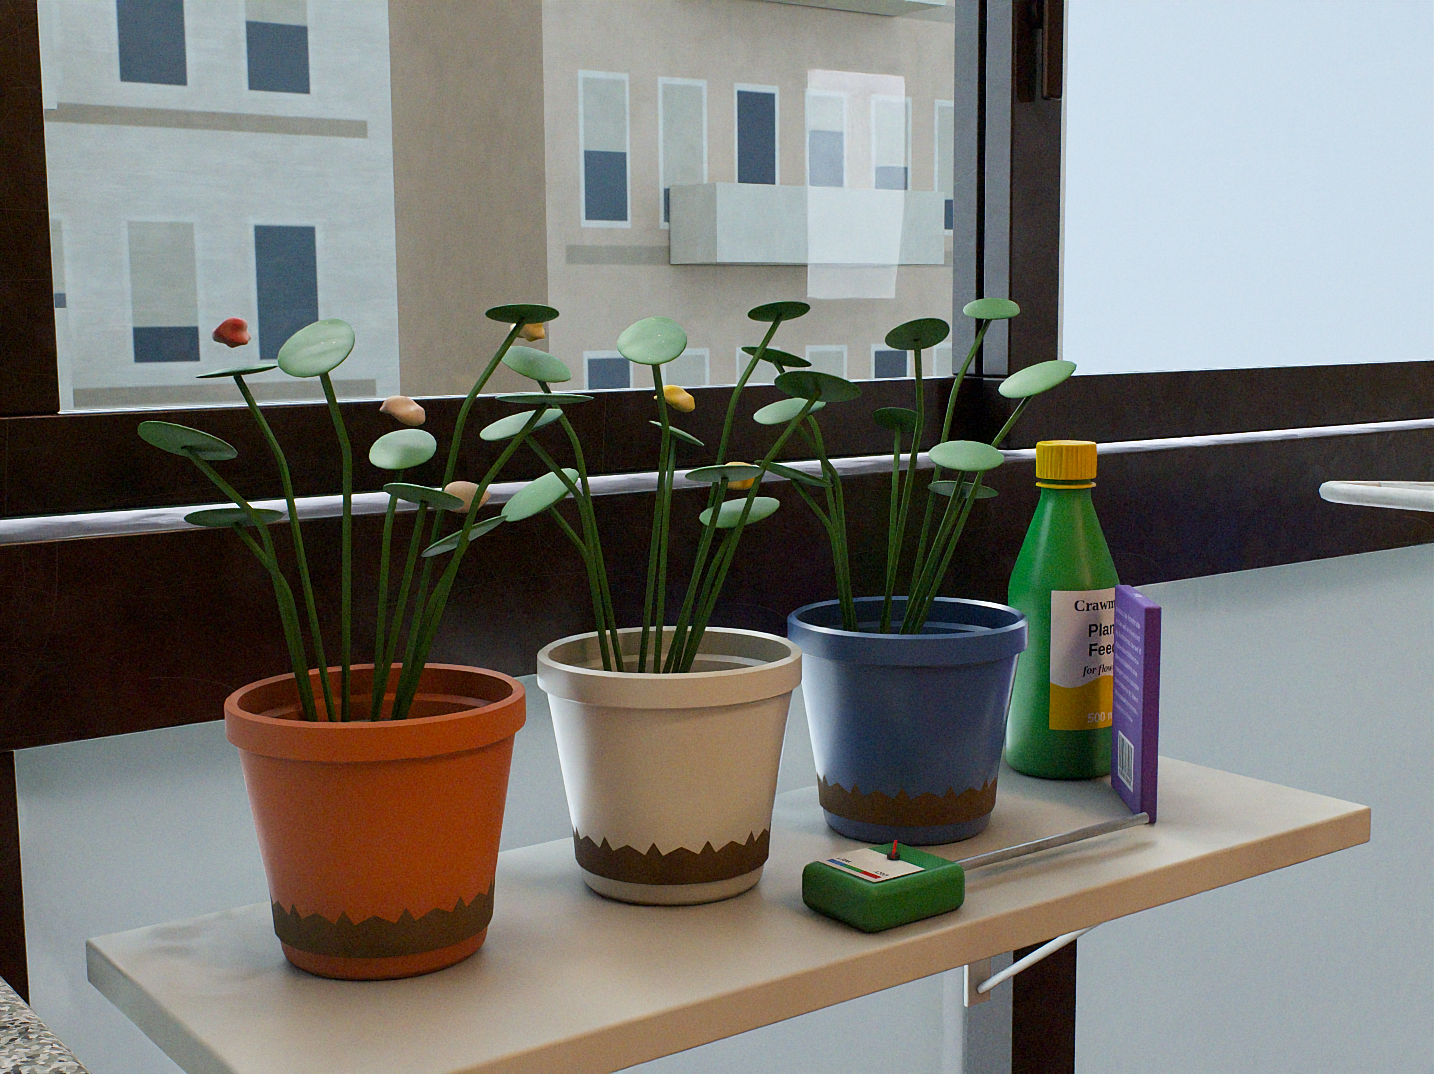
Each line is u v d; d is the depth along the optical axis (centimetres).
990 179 112.1
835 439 108.8
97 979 76.9
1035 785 101.4
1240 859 90.1
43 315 80.6
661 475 78.8
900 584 105.5
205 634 80.7
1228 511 122.9
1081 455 101.3
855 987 75.3
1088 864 87.0
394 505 79.4
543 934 77.9
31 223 79.9
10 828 77.0
